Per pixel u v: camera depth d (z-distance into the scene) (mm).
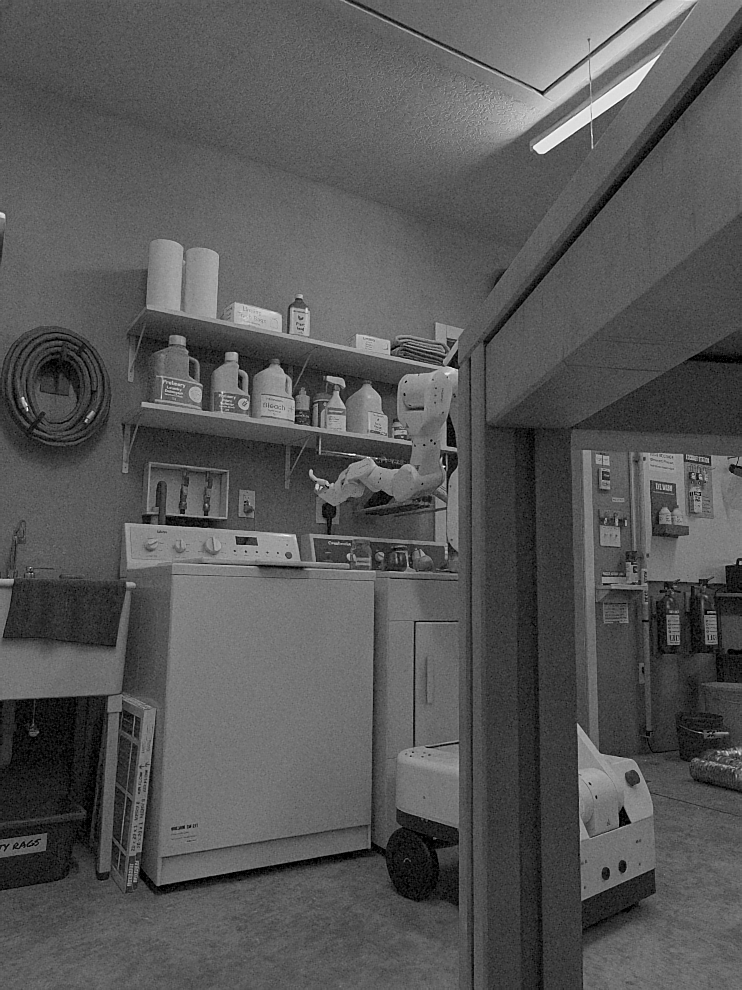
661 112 174
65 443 2719
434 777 2036
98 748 2745
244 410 2930
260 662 2287
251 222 3300
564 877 296
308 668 2367
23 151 2838
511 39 2591
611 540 4243
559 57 2672
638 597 4315
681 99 168
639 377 245
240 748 2226
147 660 2329
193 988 1589
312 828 2315
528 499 322
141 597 2451
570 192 226
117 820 2273
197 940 1814
